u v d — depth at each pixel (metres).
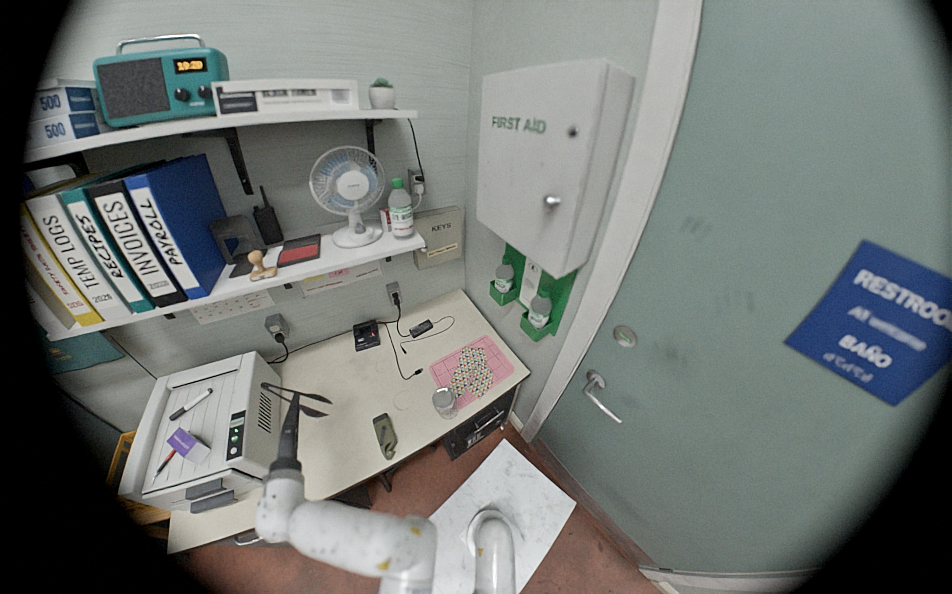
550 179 0.416
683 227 0.345
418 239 0.659
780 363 0.226
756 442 0.239
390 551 0.145
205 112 0.293
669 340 0.387
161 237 0.242
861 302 0.142
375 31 0.547
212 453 0.258
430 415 0.617
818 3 0.127
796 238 0.211
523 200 0.491
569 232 0.406
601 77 0.293
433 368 0.774
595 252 0.509
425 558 0.169
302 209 0.612
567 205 0.395
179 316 0.421
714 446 0.304
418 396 0.669
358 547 0.139
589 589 0.405
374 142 0.684
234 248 0.477
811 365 0.189
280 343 0.683
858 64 0.116
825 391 0.167
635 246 0.426
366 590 0.349
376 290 0.894
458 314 1.043
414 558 0.157
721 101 0.260
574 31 0.424
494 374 0.779
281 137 0.508
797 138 0.193
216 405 0.354
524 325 0.667
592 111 0.317
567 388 0.678
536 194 0.454
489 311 1.045
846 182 0.154
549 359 0.731
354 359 0.750
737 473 0.256
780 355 0.227
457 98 0.800
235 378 0.439
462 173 0.948
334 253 0.545
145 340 0.347
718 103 0.264
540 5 0.471
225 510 0.221
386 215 0.654
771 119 0.214
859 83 0.121
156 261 0.242
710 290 0.318
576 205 0.383
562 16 0.435
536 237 0.480
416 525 0.199
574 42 0.432
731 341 0.292
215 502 0.208
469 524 0.378
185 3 0.239
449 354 0.839
